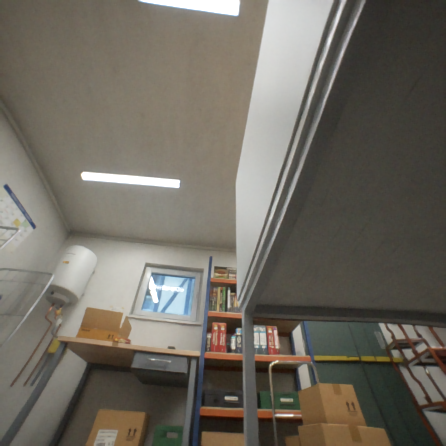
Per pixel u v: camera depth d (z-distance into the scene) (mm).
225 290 2532
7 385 1832
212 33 1592
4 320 2174
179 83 1846
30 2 1527
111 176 2447
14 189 2136
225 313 2093
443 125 339
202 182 2548
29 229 2368
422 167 391
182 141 2219
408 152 372
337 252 566
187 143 2233
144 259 2979
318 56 306
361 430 987
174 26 1567
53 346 1998
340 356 2254
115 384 1903
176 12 1513
